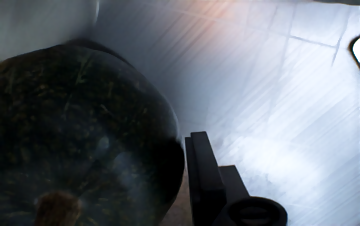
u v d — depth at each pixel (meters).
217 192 0.062
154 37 0.114
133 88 0.087
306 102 0.125
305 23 0.113
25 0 0.108
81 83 0.079
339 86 0.122
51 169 0.077
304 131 0.130
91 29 0.112
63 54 0.084
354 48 0.115
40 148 0.074
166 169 0.088
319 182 0.140
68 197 0.080
